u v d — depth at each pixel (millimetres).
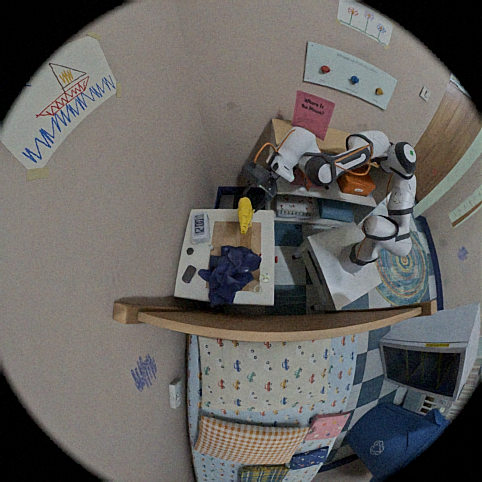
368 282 698
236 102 610
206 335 276
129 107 222
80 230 190
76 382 97
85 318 185
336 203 1136
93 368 160
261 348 489
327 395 402
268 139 840
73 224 171
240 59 363
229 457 248
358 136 347
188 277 588
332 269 743
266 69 410
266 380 414
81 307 181
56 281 130
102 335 221
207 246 650
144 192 392
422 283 930
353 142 357
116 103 176
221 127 771
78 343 148
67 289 153
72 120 92
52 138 69
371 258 540
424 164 957
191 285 592
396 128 464
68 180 140
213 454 262
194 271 597
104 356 206
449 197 623
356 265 651
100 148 194
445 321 319
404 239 378
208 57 342
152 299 454
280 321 466
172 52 227
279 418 421
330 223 1168
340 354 521
